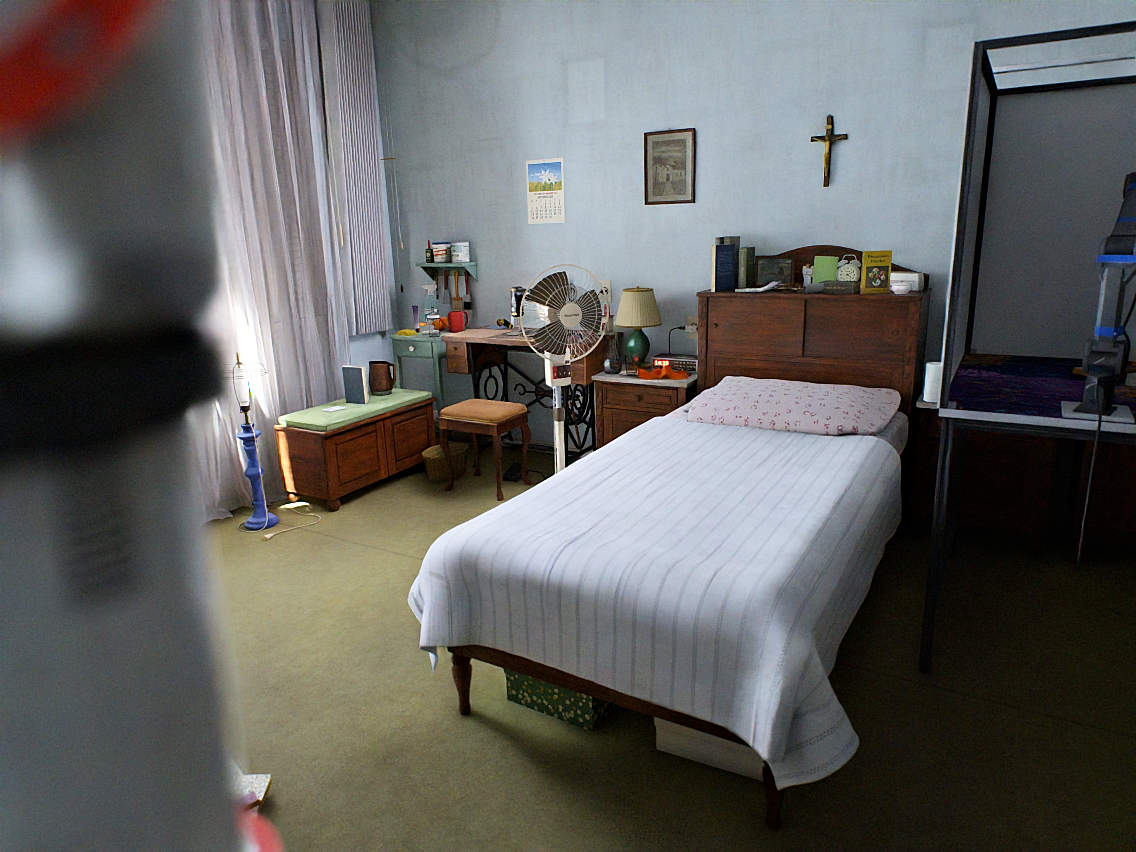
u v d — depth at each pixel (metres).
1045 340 2.729
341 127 4.234
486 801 1.842
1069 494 3.203
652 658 1.732
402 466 4.137
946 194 3.231
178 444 0.172
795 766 1.576
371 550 3.299
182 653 0.175
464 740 2.062
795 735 1.571
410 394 4.175
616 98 3.868
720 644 1.631
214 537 3.499
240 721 2.175
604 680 1.820
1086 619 2.557
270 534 3.469
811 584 1.720
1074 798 1.788
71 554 0.148
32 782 0.150
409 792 1.880
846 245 3.480
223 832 0.195
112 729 0.159
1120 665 2.296
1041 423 1.971
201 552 0.185
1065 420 1.942
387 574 3.066
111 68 0.119
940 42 3.113
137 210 0.140
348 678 2.365
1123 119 2.473
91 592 0.152
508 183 4.309
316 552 3.298
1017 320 2.759
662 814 1.783
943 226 3.265
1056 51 2.930
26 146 0.122
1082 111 2.522
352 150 4.347
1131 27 1.697
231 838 0.200
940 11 3.088
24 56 0.112
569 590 1.812
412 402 4.143
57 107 0.115
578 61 3.924
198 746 0.182
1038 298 2.710
